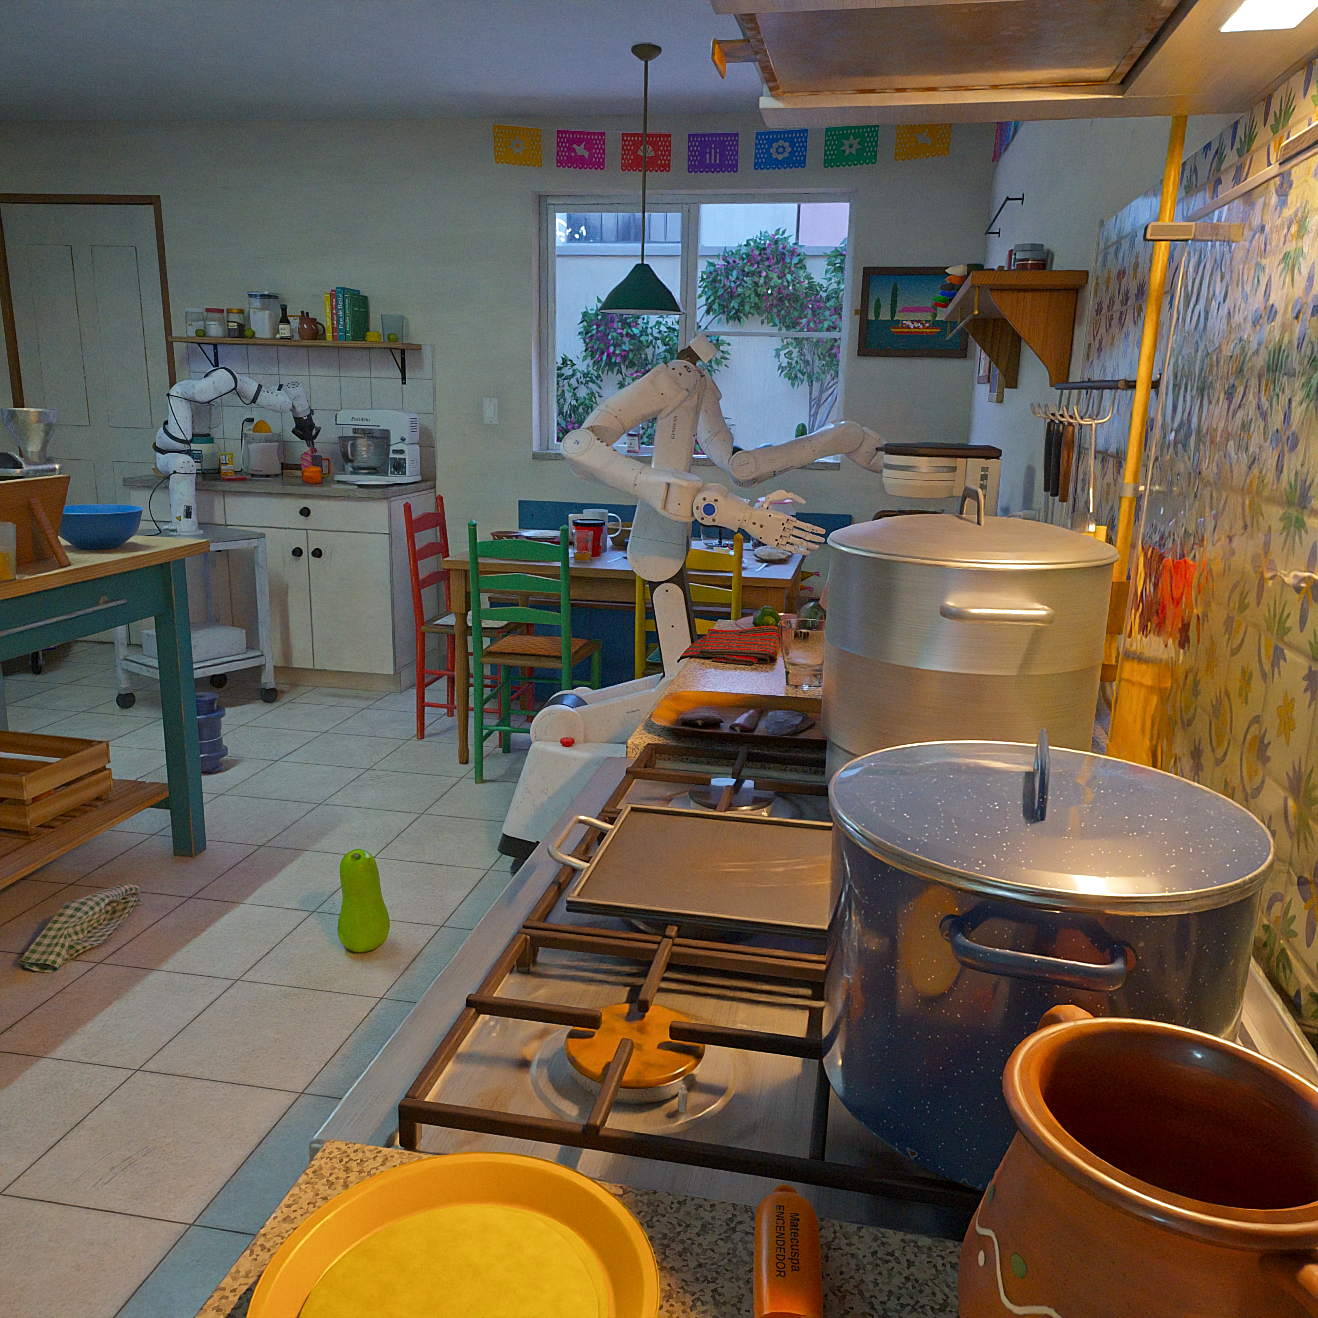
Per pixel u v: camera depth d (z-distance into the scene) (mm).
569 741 3060
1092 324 1899
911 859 591
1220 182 1203
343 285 5040
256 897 2983
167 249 5165
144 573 2947
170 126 5033
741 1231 600
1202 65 977
